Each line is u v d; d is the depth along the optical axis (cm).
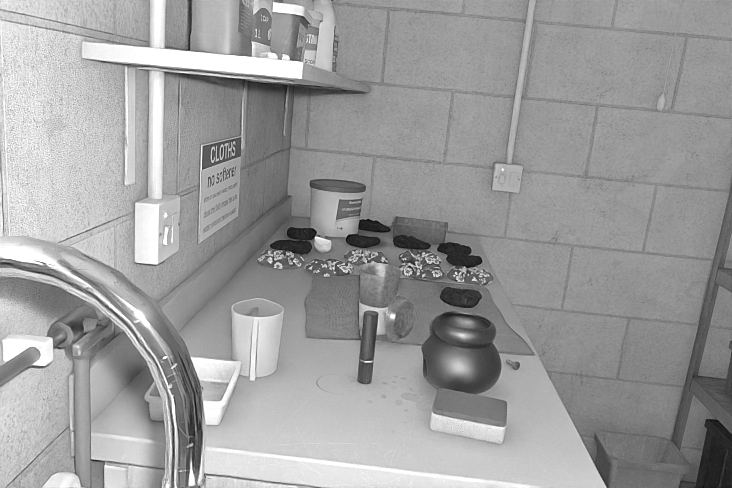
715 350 211.0
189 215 109.8
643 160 198.2
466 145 200.6
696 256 204.1
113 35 74.7
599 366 215.0
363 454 74.6
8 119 56.5
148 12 83.9
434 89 197.2
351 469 72.5
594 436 213.4
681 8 187.3
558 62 193.0
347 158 204.0
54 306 67.8
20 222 60.0
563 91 194.9
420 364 101.6
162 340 34.6
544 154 199.7
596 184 200.8
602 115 195.8
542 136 198.5
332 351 103.4
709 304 203.7
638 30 189.5
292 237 177.5
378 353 104.4
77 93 67.9
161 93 85.4
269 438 76.1
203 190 114.8
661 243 203.9
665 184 199.5
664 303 208.4
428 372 90.6
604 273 207.4
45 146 62.9
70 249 34.4
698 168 197.7
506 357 107.8
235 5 72.6
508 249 207.6
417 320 121.1
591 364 215.0
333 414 83.2
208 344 101.5
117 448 73.8
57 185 65.9
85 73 69.2
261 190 166.7
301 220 204.0
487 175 202.4
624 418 218.8
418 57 195.3
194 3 72.7
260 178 164.0
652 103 194.0
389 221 208.0
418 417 84.6
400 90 198.0
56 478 60.0
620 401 217.4
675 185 199.3
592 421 219.8
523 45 190.7
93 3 69.3
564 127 197.4
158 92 85.1
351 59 196.8
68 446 74.4
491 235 206.8
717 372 212.8
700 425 217.6
